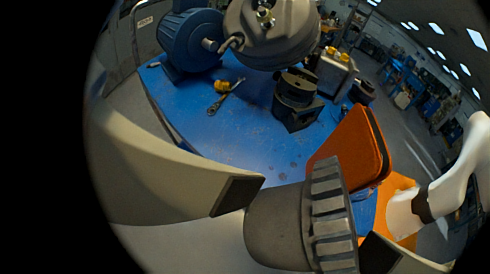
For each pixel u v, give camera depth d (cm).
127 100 63.9
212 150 18.4
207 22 18.7
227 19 17.8
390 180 34.9
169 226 36.3
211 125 21.1
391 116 230.5
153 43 102.6
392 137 180.2
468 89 257.7
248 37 18.6
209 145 18.7
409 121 263.3
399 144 175.3
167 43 16.2
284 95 22.8
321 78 34.6
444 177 15.2
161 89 20.8
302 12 17.7
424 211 15.5
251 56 20.7
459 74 280.7
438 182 16.4
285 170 20.7
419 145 205.7
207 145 18.5
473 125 9.3
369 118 10.8
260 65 24.0
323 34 120.4
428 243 55.9
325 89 36.5
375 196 21.6
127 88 69.6
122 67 57.3
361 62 459.0
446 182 13.6
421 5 164.7
